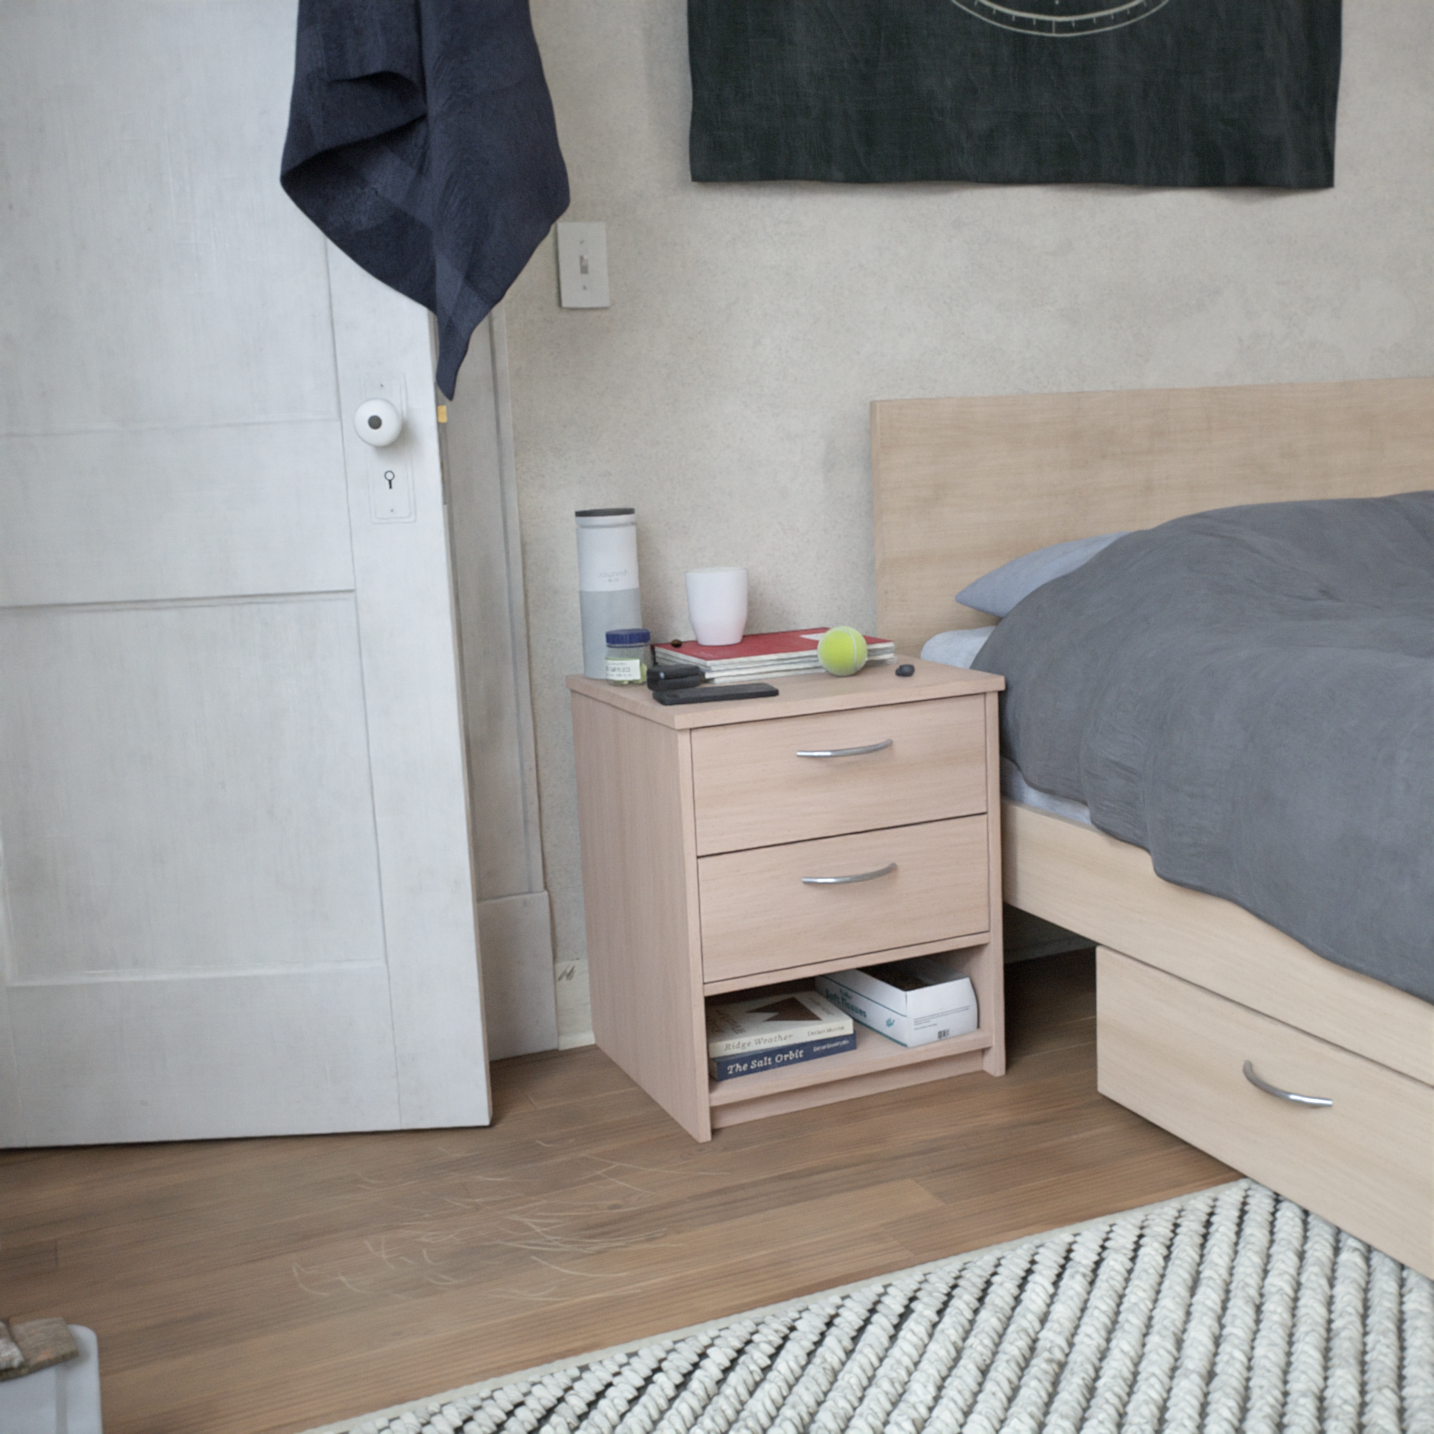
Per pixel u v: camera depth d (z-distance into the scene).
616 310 2.328
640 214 2.323
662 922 2.105
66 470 1.985
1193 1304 1.656
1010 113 2.506
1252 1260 1.714
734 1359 1.598
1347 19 2.748
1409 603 2.013
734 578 2.293
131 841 2.075
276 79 1.922
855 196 2.446
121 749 2.055
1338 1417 1.447
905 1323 1.636
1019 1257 1.739
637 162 2.311
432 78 1.806
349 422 1.976
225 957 2.101
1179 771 1.836
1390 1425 1.429
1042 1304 1.657
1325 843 1.645
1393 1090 1.651
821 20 2.360
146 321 1.968
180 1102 2.120
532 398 2.298
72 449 1.980
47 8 1.908
